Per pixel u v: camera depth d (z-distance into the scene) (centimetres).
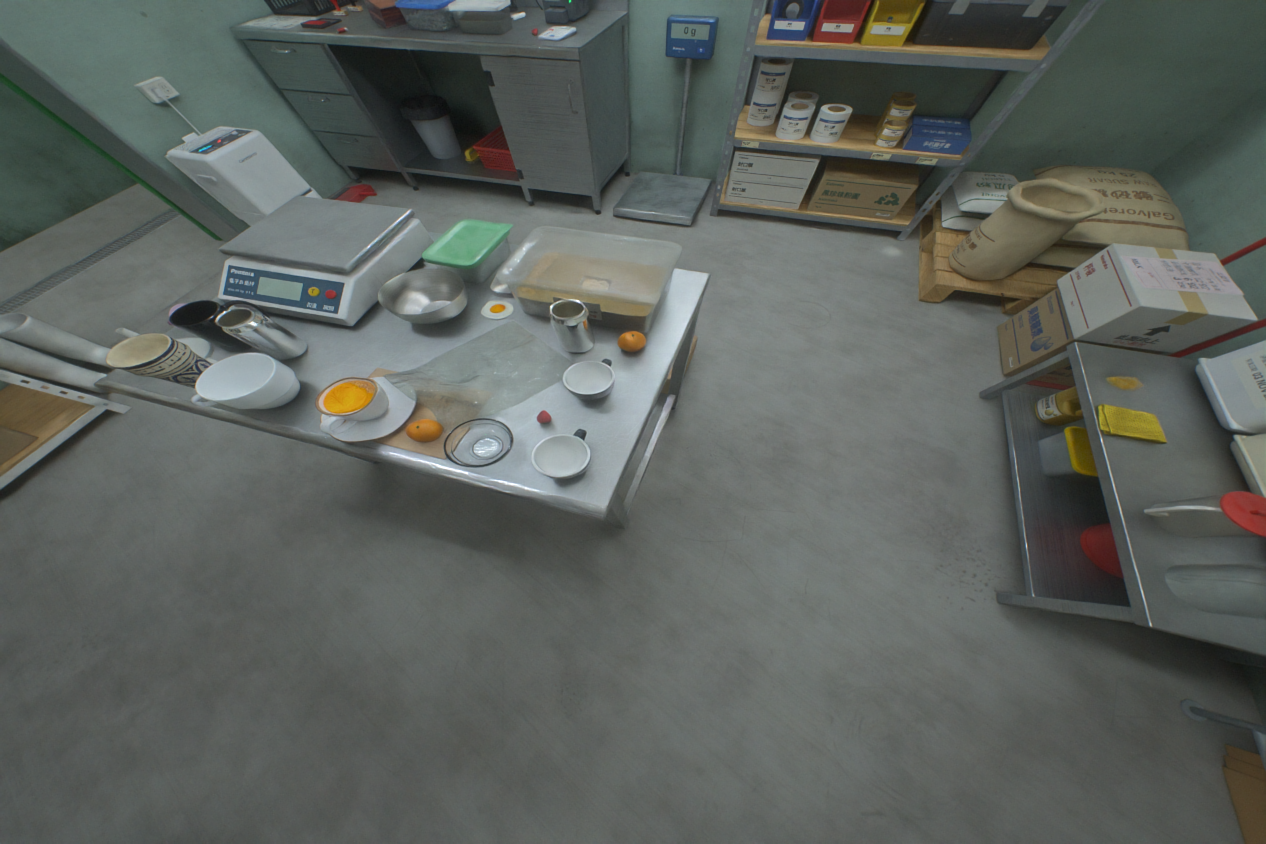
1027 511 120.8
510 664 110.5
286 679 109.9
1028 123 180.6
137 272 211.3
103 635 117.0
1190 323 115.2
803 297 188.0
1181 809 91.7
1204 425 104.1
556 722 103.3
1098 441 103.1
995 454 141.4
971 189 183.7
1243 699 102.3
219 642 115.2
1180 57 150.5
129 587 124.2
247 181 181.0
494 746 100.9
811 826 91.7
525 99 176.3
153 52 164.1
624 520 106.0
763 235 215.2
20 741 103.9
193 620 118.6
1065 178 173.7
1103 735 99.1
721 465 141.8
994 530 127.0
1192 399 108.5
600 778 97.1
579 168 202.3
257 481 142.9
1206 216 155.4
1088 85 164.0
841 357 167.5
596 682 107.7
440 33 166.9
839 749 98.9
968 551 123.8
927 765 96.9
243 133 176.4
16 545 132.4
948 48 139.9
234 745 102.3
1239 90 154.6
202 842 92.8
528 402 68.2
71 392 145.5
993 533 126.5
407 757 100.2
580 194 217.5
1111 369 114.7
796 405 154.9
